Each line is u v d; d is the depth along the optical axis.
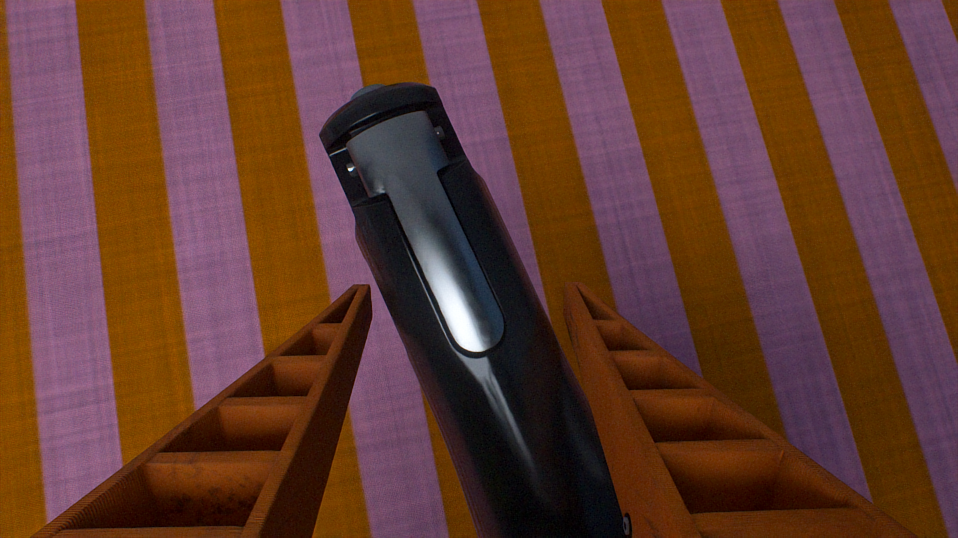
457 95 0.272
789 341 0.263
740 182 0.275
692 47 0.286
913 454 0.259
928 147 0.287
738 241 0.270
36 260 0.243
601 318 0.130
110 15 0.265
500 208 0.263
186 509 0.081
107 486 0.073
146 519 0.079
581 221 0.265
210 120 0.260
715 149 0.277
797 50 0.291
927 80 0.294
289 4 0.273
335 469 0.238
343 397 0.111
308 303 0.249
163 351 0.240
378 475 0.239
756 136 0.280
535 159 0.269
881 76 0.292
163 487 0.079
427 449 0.242
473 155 0.267
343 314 0.132
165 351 0.241
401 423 0.243
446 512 0.238
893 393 0.263
